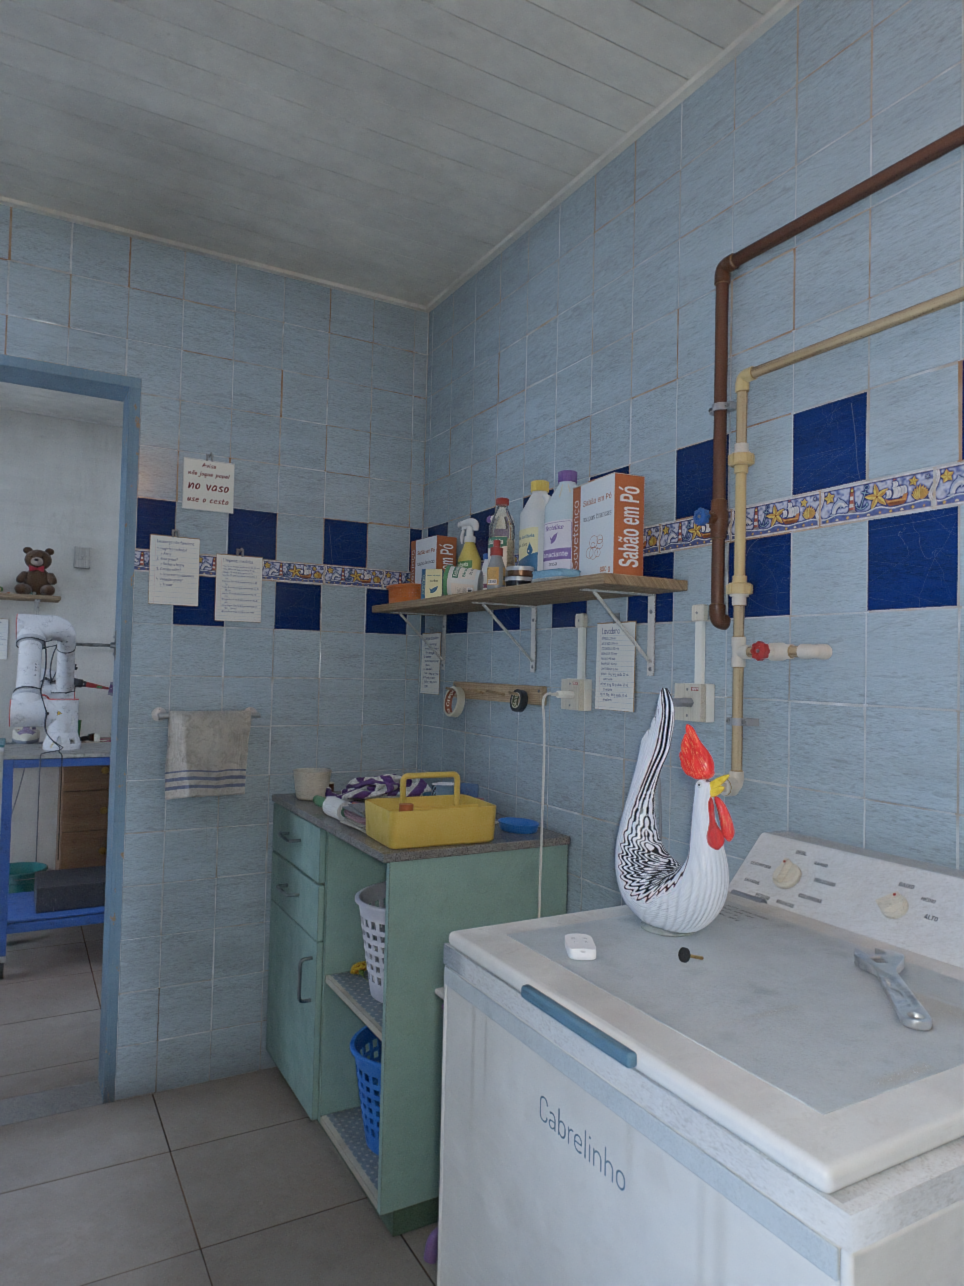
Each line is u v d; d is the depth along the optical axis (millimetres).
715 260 1678
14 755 3248
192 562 2474
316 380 2677
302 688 2639
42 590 4046
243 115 1878
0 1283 1661
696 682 1666
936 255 1268
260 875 2565
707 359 1688
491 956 970
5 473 4118
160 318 2446
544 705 2150
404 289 2727
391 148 1985
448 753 2627
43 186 2181
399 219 2300
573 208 2126
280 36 1640
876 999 862
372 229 2357
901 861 1165
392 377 2807
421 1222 1855
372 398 2771
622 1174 752
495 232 2356
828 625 1413
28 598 3968
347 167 2065
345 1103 2176
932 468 1262
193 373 2490
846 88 1420
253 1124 2254
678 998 852
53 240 2312
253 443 2574
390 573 2793
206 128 1927
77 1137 2173
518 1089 908
